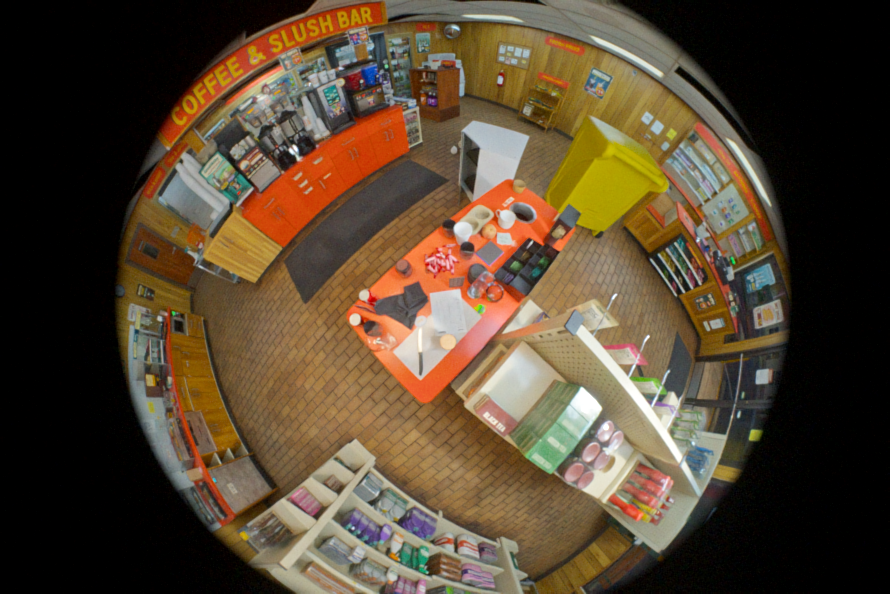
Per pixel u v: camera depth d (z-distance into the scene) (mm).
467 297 886
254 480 766
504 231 998
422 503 1135
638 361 429
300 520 322
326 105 1050
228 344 1522
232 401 1281
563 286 1841
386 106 1497
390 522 738
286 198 1460
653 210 1552
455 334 836
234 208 1006
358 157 1835
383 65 1916
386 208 2095
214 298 1714
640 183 1035
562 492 1158
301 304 1739
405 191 2180
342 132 1428
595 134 935
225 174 705
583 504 1050
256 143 807
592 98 1738
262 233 1460
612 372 320
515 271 894
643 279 1907
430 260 927
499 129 1495
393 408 1483
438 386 770
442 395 1532
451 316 858
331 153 1515
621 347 469
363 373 1566
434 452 1365
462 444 1395
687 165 1130
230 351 1497
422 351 812
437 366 795
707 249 1063
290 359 1556
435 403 1509
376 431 1406
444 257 921
